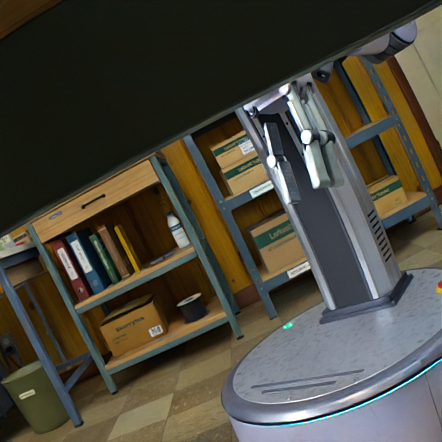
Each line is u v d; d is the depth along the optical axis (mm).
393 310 786
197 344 2380
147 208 2625
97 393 2461
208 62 241
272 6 226
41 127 272
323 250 897
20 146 277
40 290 2863
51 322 2875
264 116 885
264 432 751
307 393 711
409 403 598
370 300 847
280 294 2406
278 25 227
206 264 2095
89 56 258
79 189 274
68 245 2370
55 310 2856
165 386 2033
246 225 2490
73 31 258
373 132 1847
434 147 2106
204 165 2091
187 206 2498
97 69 258
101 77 258
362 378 645
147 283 2686
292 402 716
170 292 2660
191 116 249
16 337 2950
